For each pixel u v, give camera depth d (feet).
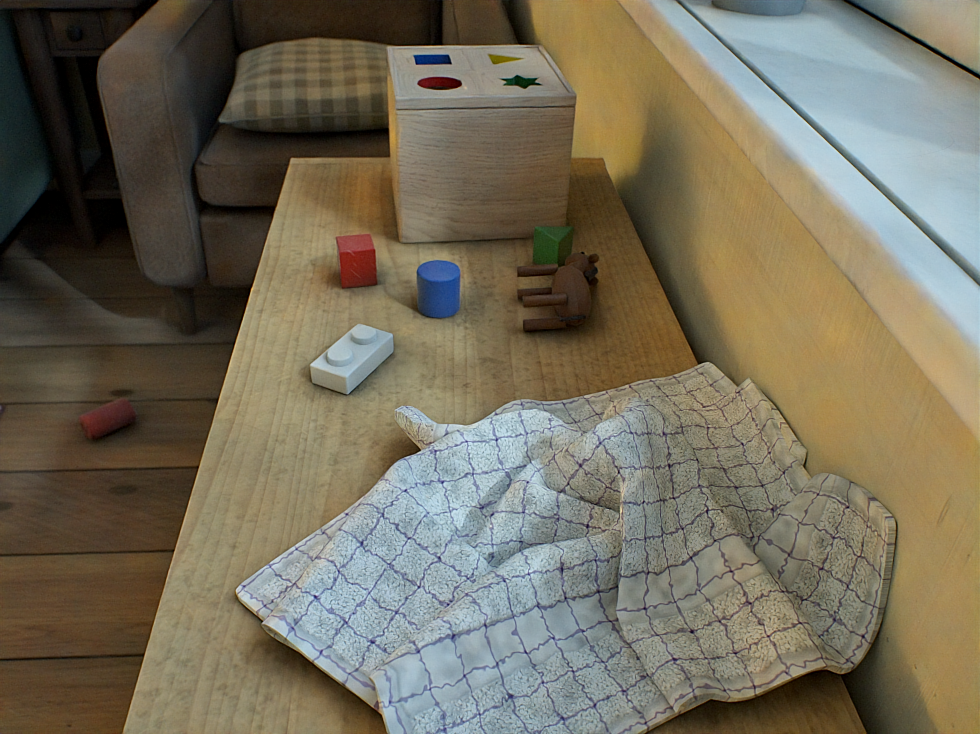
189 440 5.063
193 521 1.685
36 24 5.872
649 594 1.493
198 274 5.517
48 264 6.717
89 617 4.008
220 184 5.080
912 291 1.143
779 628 1.381
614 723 1.341
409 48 2.808
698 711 1.378
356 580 1.464
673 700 1.348
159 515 4.562
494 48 2.847
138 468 4.857
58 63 6.171
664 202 2.704
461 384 2.079
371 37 6.300
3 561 4.263
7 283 6.464
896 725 1.397
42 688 3.691
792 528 1.544
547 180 2.606
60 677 3.740
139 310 6.205
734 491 1.740
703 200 2.328
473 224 2.655
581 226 2.797
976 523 1.184
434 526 1.526
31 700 3.642
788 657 1.353
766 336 1.918
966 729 1.209
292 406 1.989
